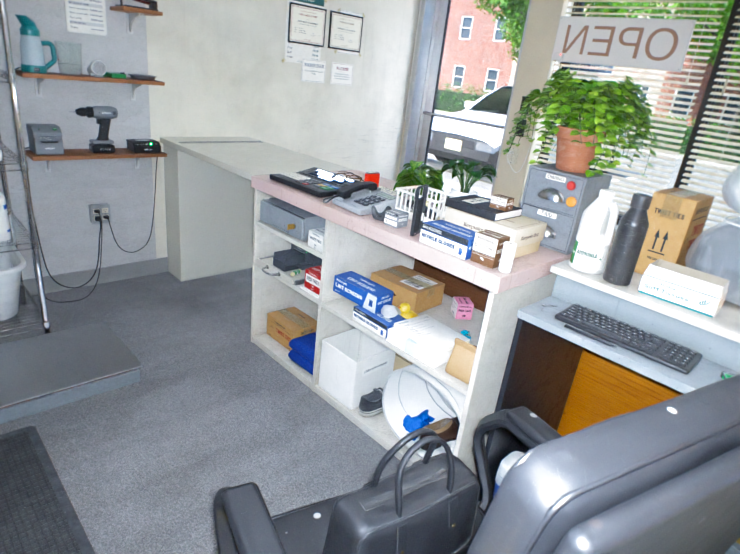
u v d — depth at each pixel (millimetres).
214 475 1764
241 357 2476
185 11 2837
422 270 2425
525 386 1701
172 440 1898
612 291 1465
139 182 2998
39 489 1612
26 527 1481
